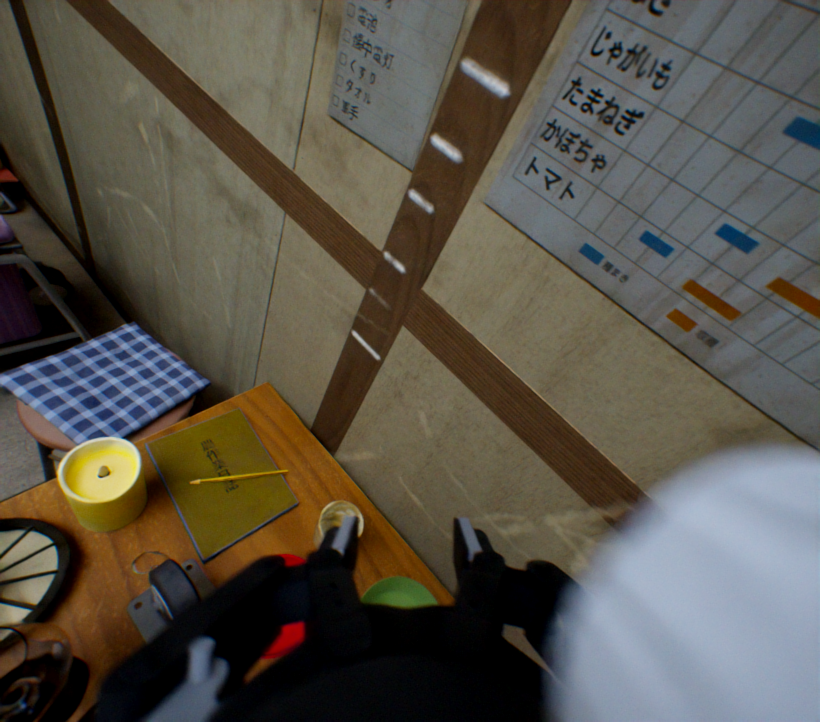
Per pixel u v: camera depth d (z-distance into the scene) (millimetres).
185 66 623
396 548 669
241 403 734
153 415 790
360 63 424
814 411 295
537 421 452
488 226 403
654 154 296
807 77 243
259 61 520
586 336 381
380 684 56
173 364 875
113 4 681
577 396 410
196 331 1004
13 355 1165
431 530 669
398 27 384
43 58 941
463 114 376
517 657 97
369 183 479
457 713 52
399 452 644
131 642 478
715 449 346
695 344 324
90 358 815
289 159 553
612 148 311
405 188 450
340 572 122
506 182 373
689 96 274
